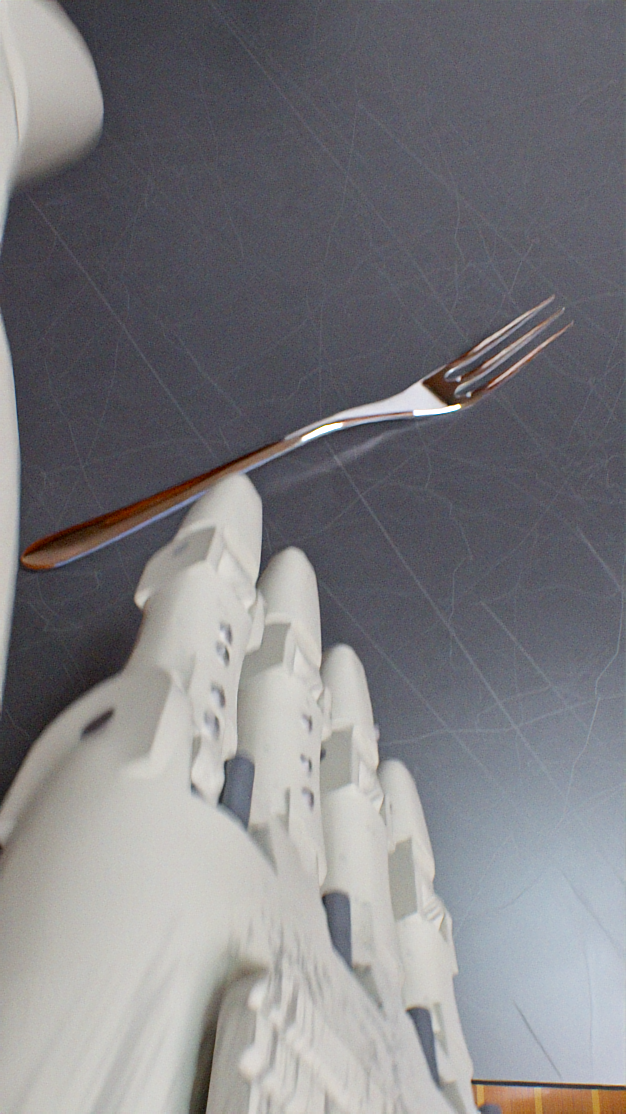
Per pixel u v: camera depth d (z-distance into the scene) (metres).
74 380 0.310
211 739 0.083
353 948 0.087
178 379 0.309
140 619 0.275
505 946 0.236
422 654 0.268
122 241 0.334
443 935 0.132
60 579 0.281
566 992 0.231
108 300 0.324
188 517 0.133
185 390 0.307
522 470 0.292
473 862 0.245
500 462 0.293
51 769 0.074
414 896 0.126
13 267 0.331
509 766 0.254
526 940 0.236
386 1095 0.055
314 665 0.137
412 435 0.298
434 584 0.277
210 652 0.095
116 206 0.341
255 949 0.056
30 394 0.309
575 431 0.297
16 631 0.275
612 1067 0.224
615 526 0.283
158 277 0.327
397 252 0.328
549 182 0.340
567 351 0.309
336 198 0.340
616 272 0.322
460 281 0.322
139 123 0.359
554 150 0.346
